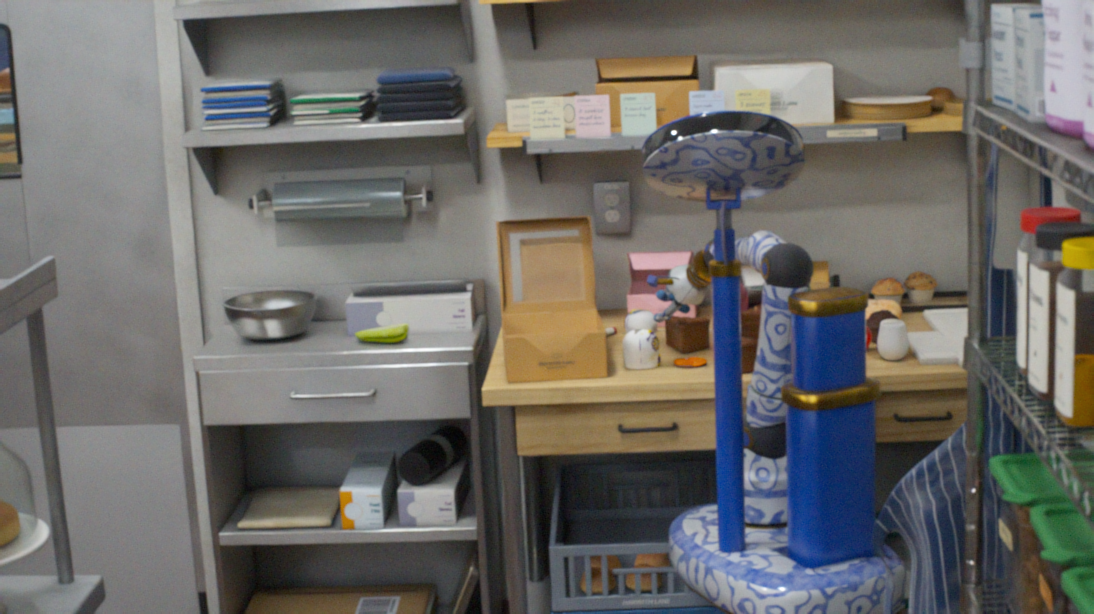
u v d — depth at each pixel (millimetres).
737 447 3285
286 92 4312
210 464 4136
